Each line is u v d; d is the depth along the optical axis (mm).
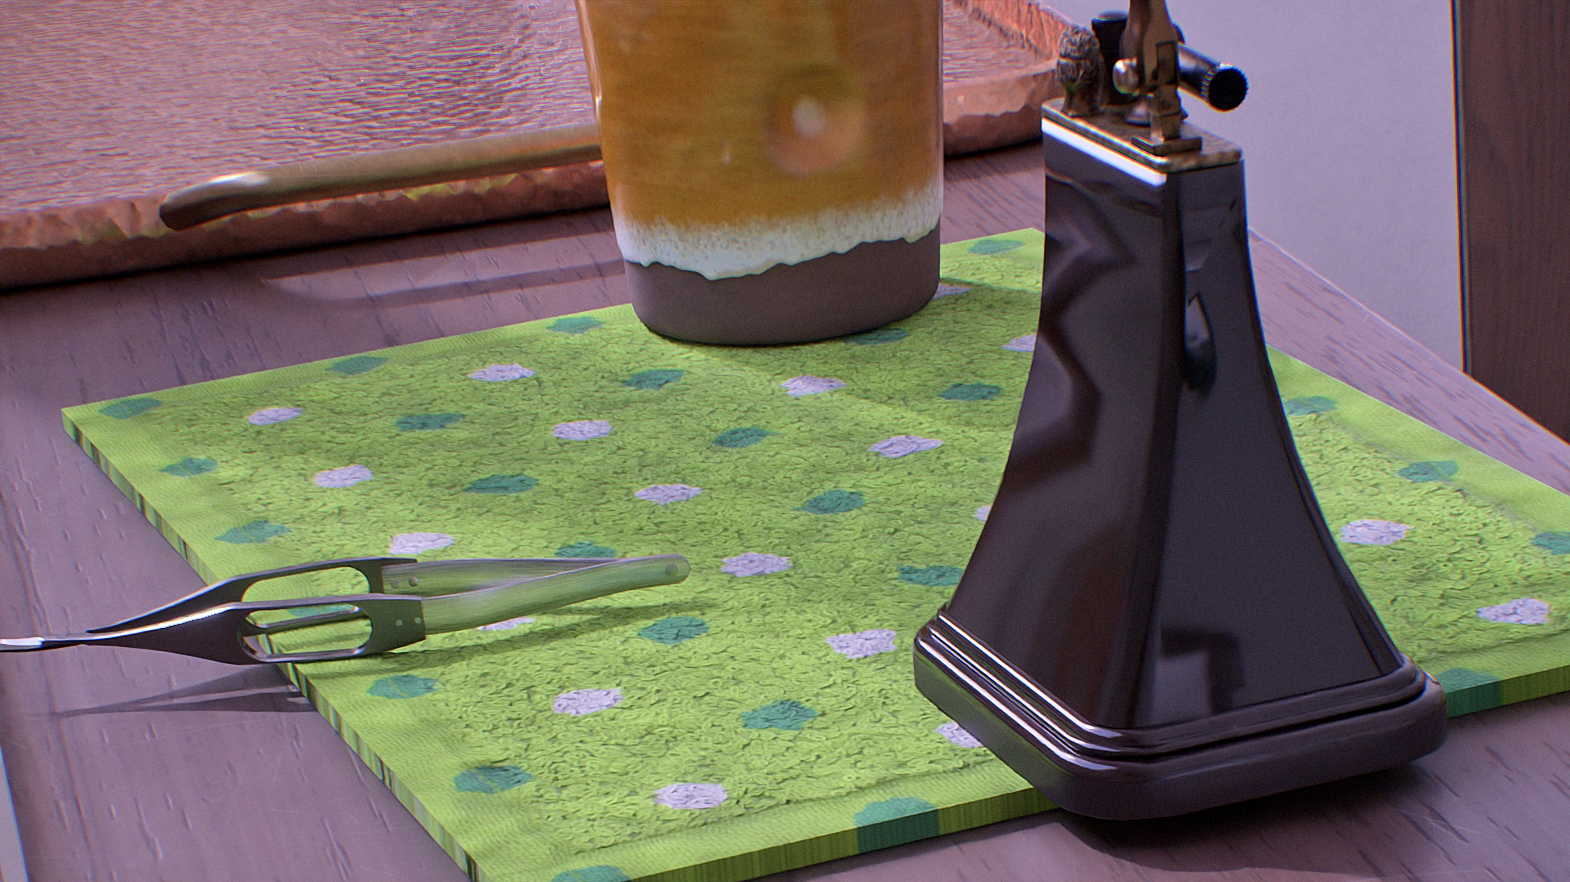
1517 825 549
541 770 585
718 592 646
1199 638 554
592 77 763
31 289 860
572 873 551
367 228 868
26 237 853
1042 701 565
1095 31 566
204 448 736
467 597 633
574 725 599
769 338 762
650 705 604
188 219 849
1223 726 553
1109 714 553
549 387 753
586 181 875
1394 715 558
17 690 643
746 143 746
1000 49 967
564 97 960
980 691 578
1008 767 572
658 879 549
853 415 723
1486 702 586
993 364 743
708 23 738
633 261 772
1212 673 554
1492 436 696
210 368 796
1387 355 742
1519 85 3025
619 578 642
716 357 761
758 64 740
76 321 835
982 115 890
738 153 747
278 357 799
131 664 650
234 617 630
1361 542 642
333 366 777
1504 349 3087
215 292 846
